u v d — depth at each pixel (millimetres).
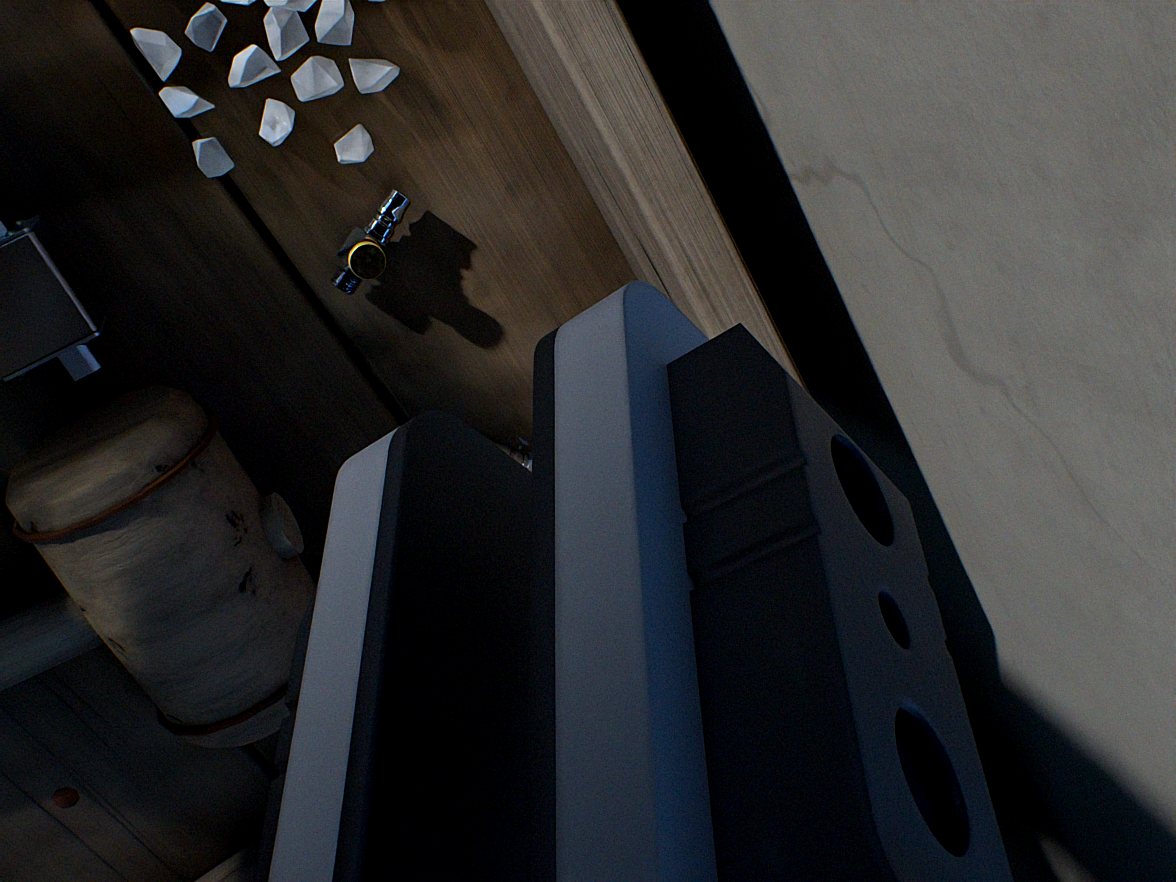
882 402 601
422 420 72
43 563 521
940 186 396
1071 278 355
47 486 431
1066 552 494
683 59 560
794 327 667
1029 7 294
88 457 435
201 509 454
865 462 61
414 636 62
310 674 62
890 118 399
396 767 56
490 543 72
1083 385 390
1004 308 408
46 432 500
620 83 431
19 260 444
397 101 495
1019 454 476
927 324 481
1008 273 390
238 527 468
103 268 483
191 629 459
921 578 60
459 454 73
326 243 507
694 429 58
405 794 56
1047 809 821
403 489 67
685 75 572
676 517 55
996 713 788
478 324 543
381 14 480
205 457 460
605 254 549
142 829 586
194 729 484
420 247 521
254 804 601
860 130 428
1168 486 378
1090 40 280
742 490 55
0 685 486
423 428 71
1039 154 330
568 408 60
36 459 459
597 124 436
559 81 448
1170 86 265
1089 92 292
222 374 514
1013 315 405
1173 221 293
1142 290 324
